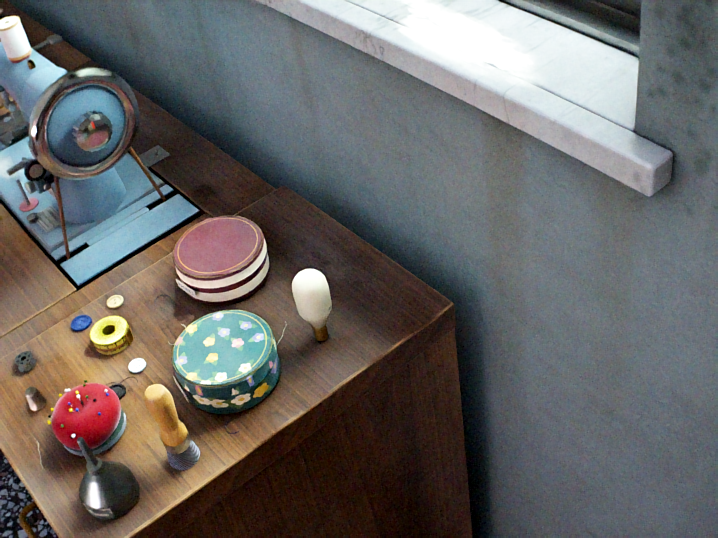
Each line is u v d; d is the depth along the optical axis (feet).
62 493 2.796
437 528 3.941
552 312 3.055
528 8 2.791
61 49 5.097
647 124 2.249
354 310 3.191
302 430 2.943
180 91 4.675
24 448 2.946
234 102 4.206
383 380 3.099
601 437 3.224
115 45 5.101
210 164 4.049
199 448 2.854
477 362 3.679
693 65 2.029
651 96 2.187
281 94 3.781
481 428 3.979
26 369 3.201
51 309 3.514
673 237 2.393
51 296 3.569
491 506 4.356
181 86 4.627
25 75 3.548
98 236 3.776
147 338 3.233
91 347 3.239
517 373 3.467
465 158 2.978
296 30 3.394
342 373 2.995
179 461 2.777
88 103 3.300
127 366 3.149
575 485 3.570
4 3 5.731
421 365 3.229
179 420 2.946
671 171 2.252
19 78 3.557
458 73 2.598
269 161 4.251
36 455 2.918
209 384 2.838
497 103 2.526
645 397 2.881
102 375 3.134
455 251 3.350
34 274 3.681
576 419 3.298
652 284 2.565
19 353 3.269
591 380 3.083
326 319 3.038
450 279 3.492
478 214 3.096
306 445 3.019
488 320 3.428
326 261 3.390
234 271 3.202
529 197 2.815
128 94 3.389
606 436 3.194
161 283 3.430
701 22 1.943
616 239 2.588
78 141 3.288
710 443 2.728
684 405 2.737
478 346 3.600
